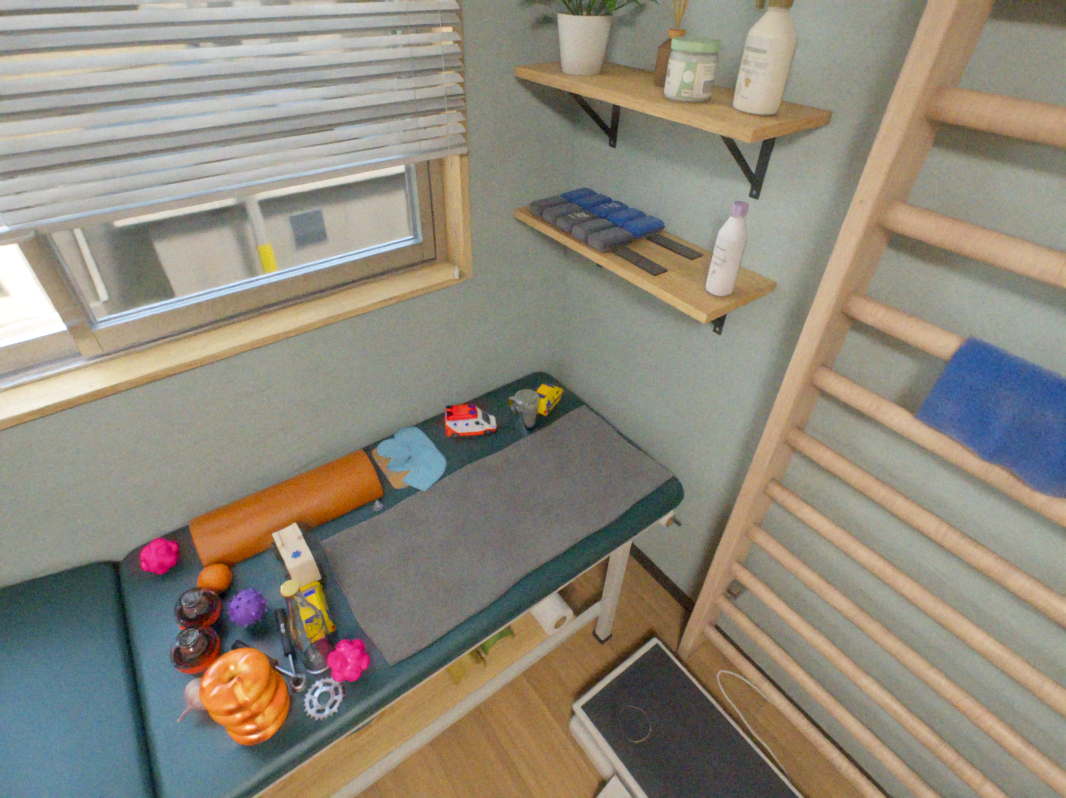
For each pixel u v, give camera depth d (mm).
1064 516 748
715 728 1372
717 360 1288
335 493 1281
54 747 894
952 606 1028
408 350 1444
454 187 1302
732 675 1592
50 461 1060
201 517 1204
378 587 1151
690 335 1329
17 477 1040
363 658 998
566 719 1496
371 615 1101
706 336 1289
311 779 1230
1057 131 621
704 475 1464
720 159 1095
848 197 924
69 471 1090
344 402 1406
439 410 1627
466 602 1127
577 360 1759
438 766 1406
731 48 995
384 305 1314
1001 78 716
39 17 743
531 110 1294
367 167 1094
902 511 939
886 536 1089
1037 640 925
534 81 1135
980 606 985
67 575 1145
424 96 1094
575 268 1600
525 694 1545
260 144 977
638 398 1577
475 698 1384
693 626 1509
